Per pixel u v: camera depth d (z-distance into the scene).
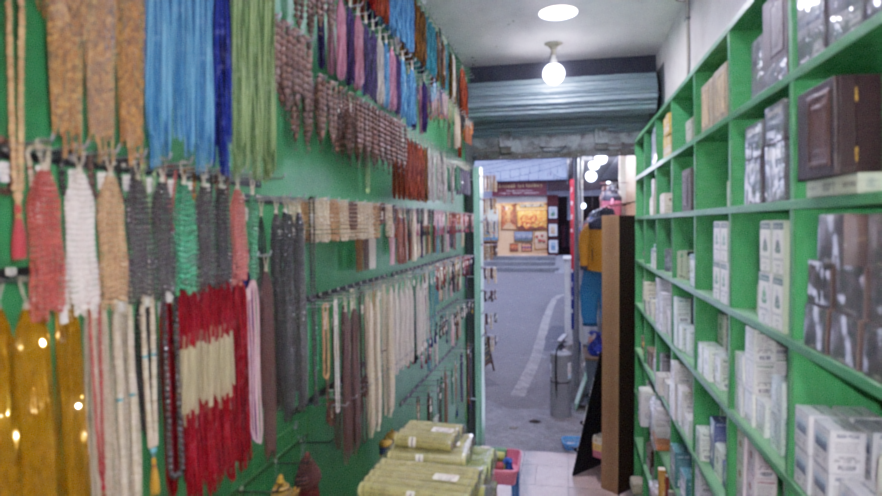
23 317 0.722
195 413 1.070
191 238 1.002
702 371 1.917
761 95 1.280
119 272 0.839
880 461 0.824
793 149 1.109
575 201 6.050
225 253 1.104
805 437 1.061
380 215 2.096
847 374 0.884
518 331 9.042
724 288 1.629
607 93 4.029
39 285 0.702
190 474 1.053
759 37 1.385
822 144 0.907
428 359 3.072
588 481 3.994
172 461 1.000
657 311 2.800
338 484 1.998
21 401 0.714
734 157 1.540
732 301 1.553
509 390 6.261
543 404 5.751
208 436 1.106
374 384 2.006
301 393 1.451
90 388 0.949
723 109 1.599
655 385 2.868
